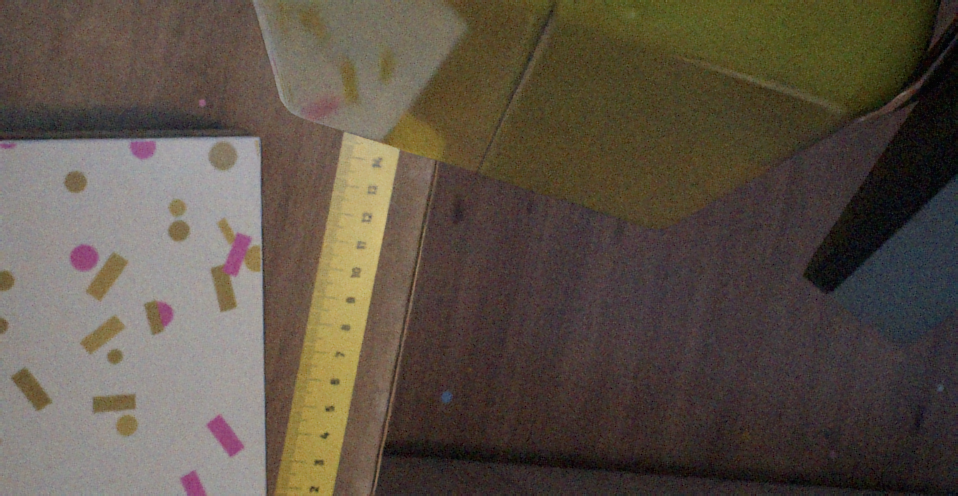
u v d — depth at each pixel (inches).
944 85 2.71
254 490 15.29
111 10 14.79
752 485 61.87
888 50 2.36
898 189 2.25
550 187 4.04
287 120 16.03
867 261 2.45
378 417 17.32
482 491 49.82
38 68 14.50
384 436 17.41
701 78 2.56
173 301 14.44
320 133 16.27
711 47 2.42
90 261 13.92
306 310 16.56
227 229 14.61
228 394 14.94
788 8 2.34
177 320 14.50
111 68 14.89
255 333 14.98
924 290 2.41
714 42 2.40
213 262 14.60
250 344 14.97
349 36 3.02
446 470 52.03
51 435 14.02
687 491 57.50
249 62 15.68
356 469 17.29
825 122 2.60
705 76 2.54
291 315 16.47
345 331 16.87
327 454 17.03
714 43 2.40
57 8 14.50
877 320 2.57
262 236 14.96
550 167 3.76
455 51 2.88
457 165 4.14
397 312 17.21
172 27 15.16
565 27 2.50
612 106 2.94
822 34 2.36
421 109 3.53
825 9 2.34
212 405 14.86
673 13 2.37
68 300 13.88
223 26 15.45
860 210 2.53
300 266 16.43
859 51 2.37
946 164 2.13
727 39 2.39
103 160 13.82
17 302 13.62
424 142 3.94
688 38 2.41
